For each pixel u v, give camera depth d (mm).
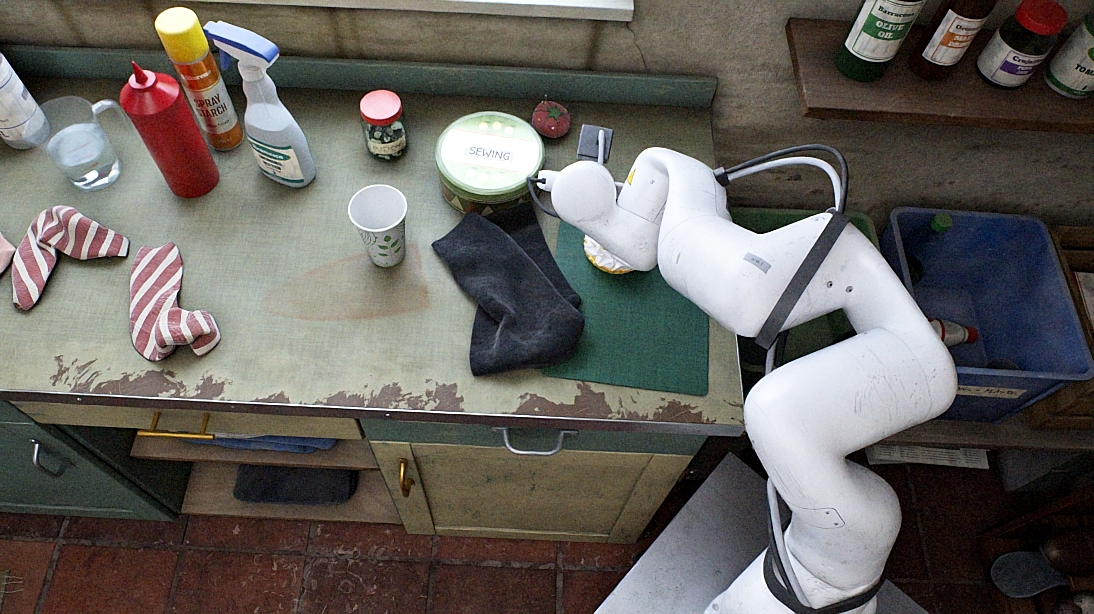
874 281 630
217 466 1785
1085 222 1579
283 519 1746
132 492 1532
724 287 643
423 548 1814
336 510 1743
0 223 1155
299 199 1193
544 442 1180
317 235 1160
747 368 1365
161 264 1119
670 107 1312
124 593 1741
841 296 647
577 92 1294
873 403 585
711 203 777
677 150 1265
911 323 609
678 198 775
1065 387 1472
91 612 1719
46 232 1104
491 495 1464
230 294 1105
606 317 1102
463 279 1118
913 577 1812
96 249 1111
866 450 1958
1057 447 1559
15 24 1238
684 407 1039
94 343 1060
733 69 1267
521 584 1780
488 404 1033
